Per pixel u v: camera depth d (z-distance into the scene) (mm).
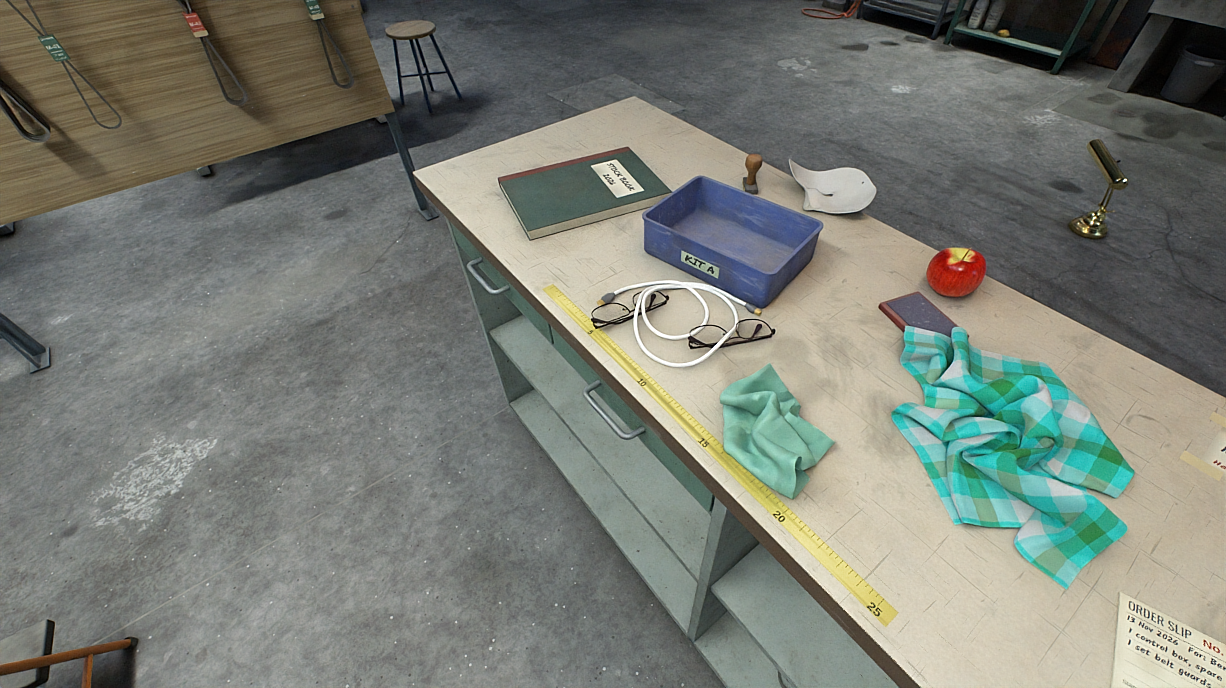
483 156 1187
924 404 701
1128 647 505
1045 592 542
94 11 1613
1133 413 687
